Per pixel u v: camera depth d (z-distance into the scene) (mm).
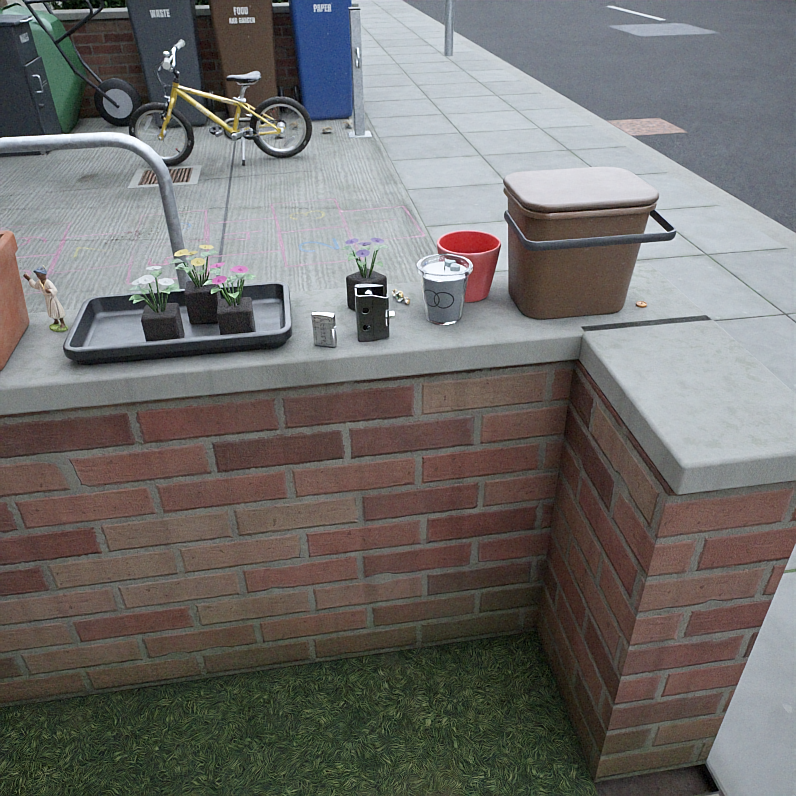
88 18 4883
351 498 1274
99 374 1059
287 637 1452
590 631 1234
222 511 1244
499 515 1355
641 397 987
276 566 1337
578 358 1165
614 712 1173
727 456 877
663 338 1122
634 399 984
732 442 900
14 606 1291
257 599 1378
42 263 3303
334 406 1160
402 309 1219
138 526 1233
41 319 1209
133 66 5589
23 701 1435
